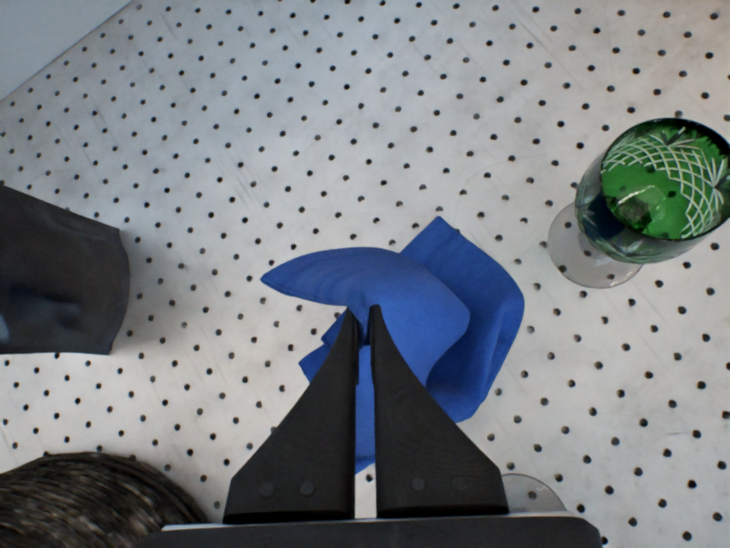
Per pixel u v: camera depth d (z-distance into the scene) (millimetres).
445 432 158
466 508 142
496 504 140
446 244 419
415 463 150
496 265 408
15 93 547
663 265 388
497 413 392
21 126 537
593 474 372
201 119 494
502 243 415
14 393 481
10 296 360
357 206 446
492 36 449
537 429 385
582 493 371
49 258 388
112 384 462
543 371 391
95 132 517
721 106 400
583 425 379
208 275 463
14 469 419
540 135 425
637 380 377
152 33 525
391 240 437
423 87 454
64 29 522
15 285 362
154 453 442
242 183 473
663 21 421
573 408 382
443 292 304
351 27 479
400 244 432
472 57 450
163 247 477
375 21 475
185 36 516
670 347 377
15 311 365
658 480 363
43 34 515
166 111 504
